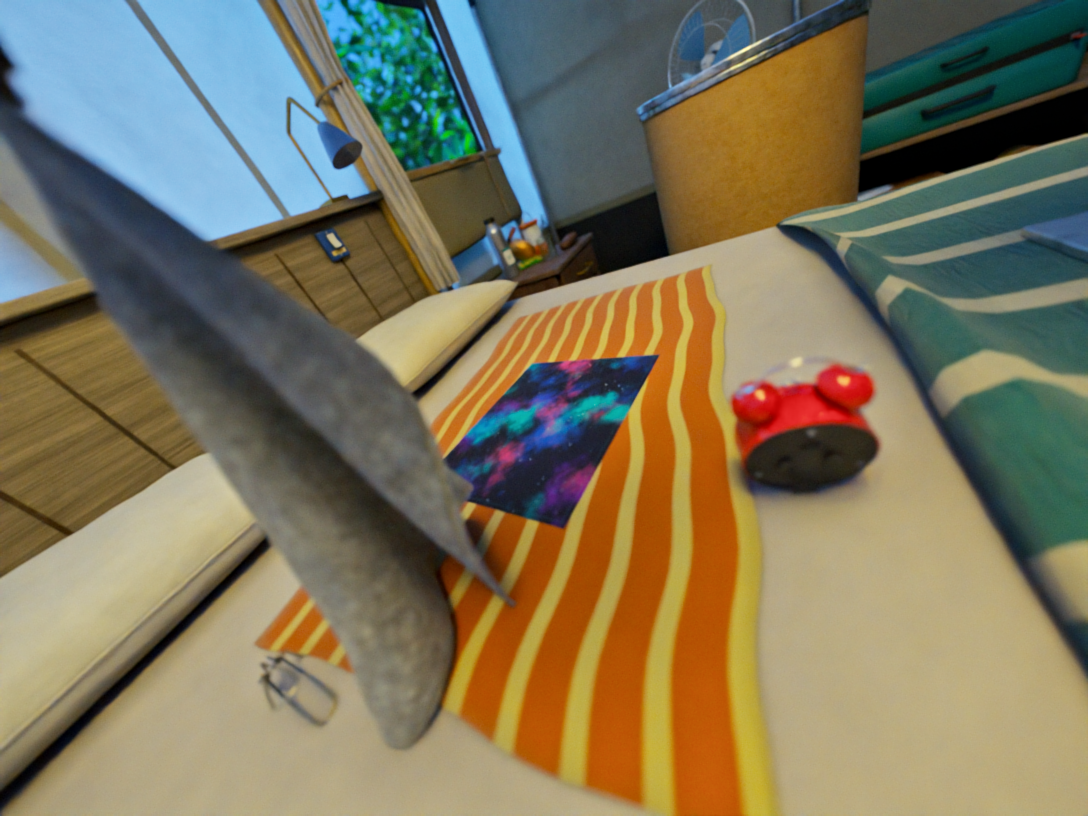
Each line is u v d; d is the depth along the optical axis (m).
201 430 0.203
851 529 0.265
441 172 1.536
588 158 2.144
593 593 0.299
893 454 0.297
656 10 1.665
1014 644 0.191
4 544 0.593
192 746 0.330
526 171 2.284
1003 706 0.177
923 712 0.185
